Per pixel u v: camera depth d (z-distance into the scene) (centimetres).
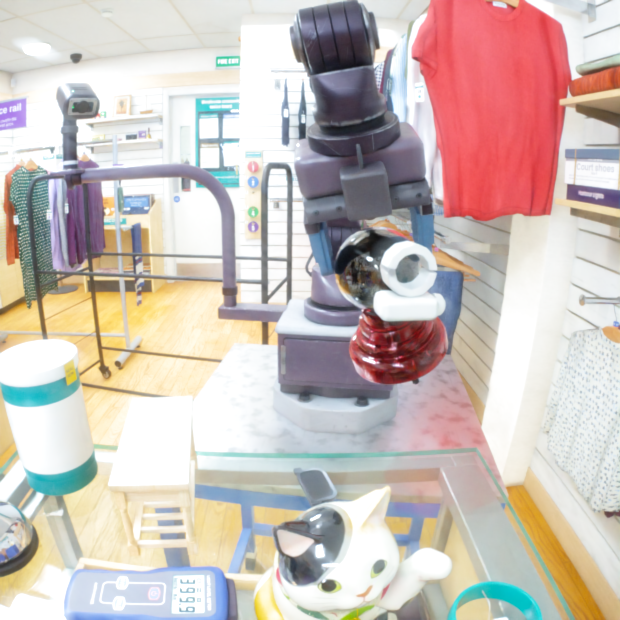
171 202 492.2
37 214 279.0
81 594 27.6
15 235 263.2
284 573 23.2
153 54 435.5
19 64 400.5
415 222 36.1
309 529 23.5
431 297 29.4
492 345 220.7
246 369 101.9
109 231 489.9
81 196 265.3
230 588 30.6
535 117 118.9
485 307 230.5
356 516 24.1
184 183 778.6
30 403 38.9
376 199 31.3
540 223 150.1
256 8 319.1
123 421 226.9
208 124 469.7
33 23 287.8
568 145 135.5
